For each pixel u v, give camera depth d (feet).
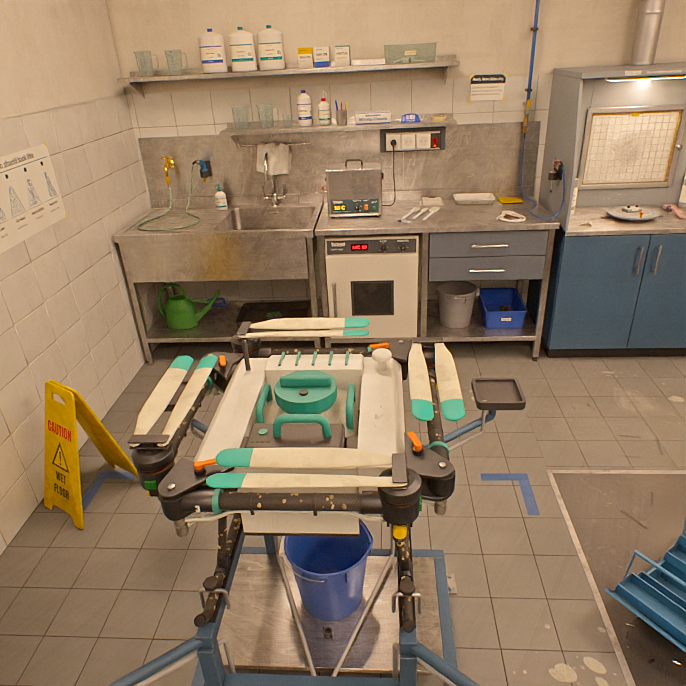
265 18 10.964
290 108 11.712
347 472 3.883
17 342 8.230
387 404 4.524
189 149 12.205
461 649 6.298
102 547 7.865
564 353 11.822
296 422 3.906
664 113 10.826
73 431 7.825
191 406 4.726
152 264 11.242
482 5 10.637
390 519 3.608
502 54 11.001
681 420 9.782
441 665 4.086
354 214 11.228
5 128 8.026
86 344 10.121
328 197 11.108
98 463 9.505
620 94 10.739
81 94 10.053
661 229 10.281
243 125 11.875
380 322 11.527
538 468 8.871
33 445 8.573
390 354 4.929
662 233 10.314
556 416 10.058
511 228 10.425
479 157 11.907
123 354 11.538
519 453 9.214
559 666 6.075
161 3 10.954
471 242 10.638
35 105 8.722
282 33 11.068
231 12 10.952
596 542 7.529
